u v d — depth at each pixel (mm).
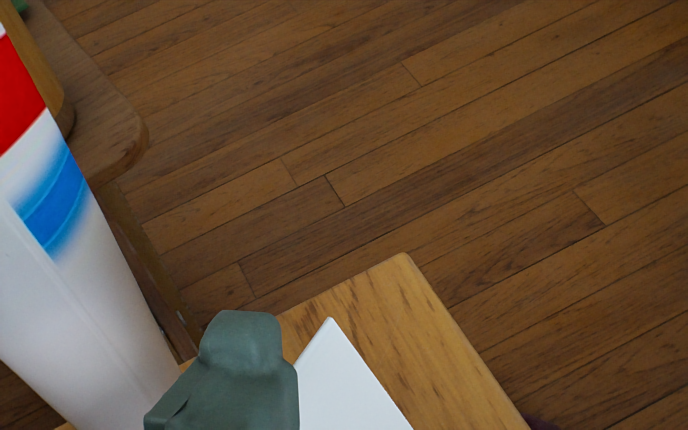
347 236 1433
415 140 1534
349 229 1441
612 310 1237
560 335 1231
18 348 274
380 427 264
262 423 197
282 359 218
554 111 1501
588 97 1504
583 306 1252
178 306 1243
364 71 1680
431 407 340
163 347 313
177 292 1231
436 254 1369
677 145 1395
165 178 1619
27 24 736
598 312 1240
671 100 1456
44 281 268
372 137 1563
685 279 1242
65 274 272
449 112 1558
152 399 307
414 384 348
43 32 723
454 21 1712
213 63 1803
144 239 1160
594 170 1401
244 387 206
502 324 1263
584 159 1420
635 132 1431
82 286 277
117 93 649
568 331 1232
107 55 1906
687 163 1368
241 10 1898
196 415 196
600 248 1306
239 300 1401
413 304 372
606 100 1490
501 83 1574
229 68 1781
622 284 1260
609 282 1267
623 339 1205
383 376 353
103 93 653
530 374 1204
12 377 1409
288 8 1863
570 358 1206
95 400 295
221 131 1666
